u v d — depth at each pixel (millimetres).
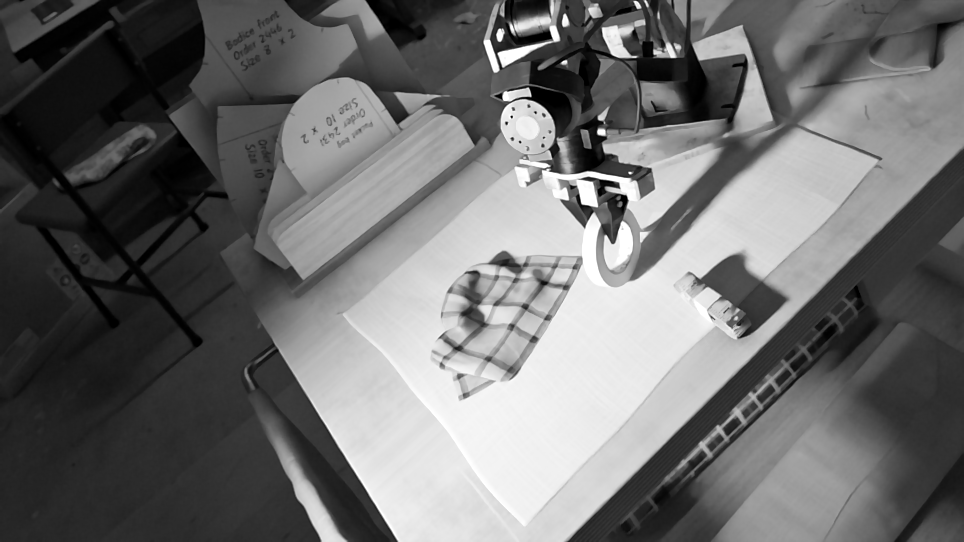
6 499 2678
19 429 2900
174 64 3795
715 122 1263
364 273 1320
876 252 1054
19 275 3082
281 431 1280
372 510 2192
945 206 1166
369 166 1349
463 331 1125
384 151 1380
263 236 1352
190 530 2345
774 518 1493
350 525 1208
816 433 1578
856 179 1118
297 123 1343
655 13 1238
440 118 1392
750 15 1459
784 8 1441
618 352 1050
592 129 1033
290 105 1399
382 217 1378
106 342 3083
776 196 1144
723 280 1074
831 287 1026
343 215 1344
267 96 1404
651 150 1276
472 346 1112
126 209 3715
